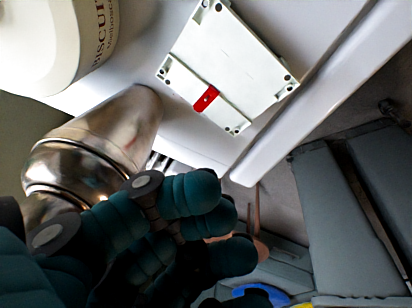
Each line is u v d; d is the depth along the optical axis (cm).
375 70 21.3
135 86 25.4
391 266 58.8
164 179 6.1
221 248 7.3
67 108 31.1
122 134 17.7
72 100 30.0
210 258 7.2
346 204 77.3
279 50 21.1
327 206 80.5
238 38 17.3
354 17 18.4
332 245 70.0
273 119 28.2
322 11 18.5
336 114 110.0
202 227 6.8
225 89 21.2
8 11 15.5
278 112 27.4
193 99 22.1
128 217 5.3
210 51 19.0
